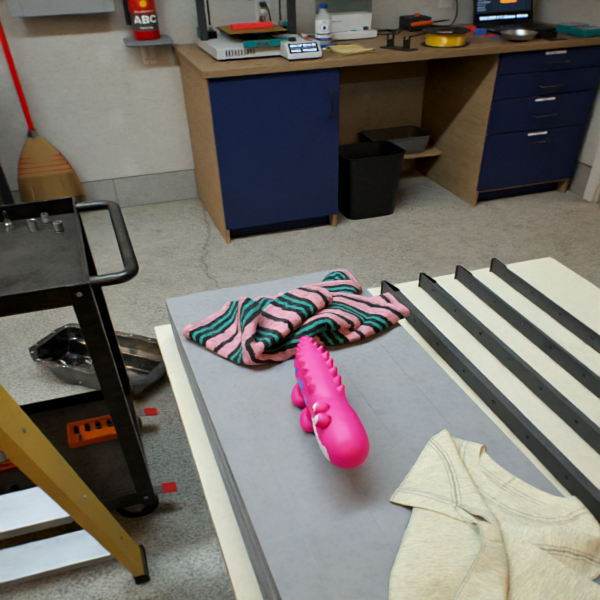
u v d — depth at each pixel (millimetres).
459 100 3085
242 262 2741
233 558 685
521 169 3127
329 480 673
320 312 886
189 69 2700
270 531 619
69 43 2735
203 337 880
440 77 3194
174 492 1648
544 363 968
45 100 2849
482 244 2838
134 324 2339
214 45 2524
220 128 2534
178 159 3211
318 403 662
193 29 2849
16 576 1157
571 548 577
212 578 1431
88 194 3185
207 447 830
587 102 2993
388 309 920
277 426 746
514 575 562
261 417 761
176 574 1442
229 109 2496
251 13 2880
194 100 2772
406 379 817
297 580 573
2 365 2139
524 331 1026
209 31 2644
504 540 591
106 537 1103
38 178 2960
